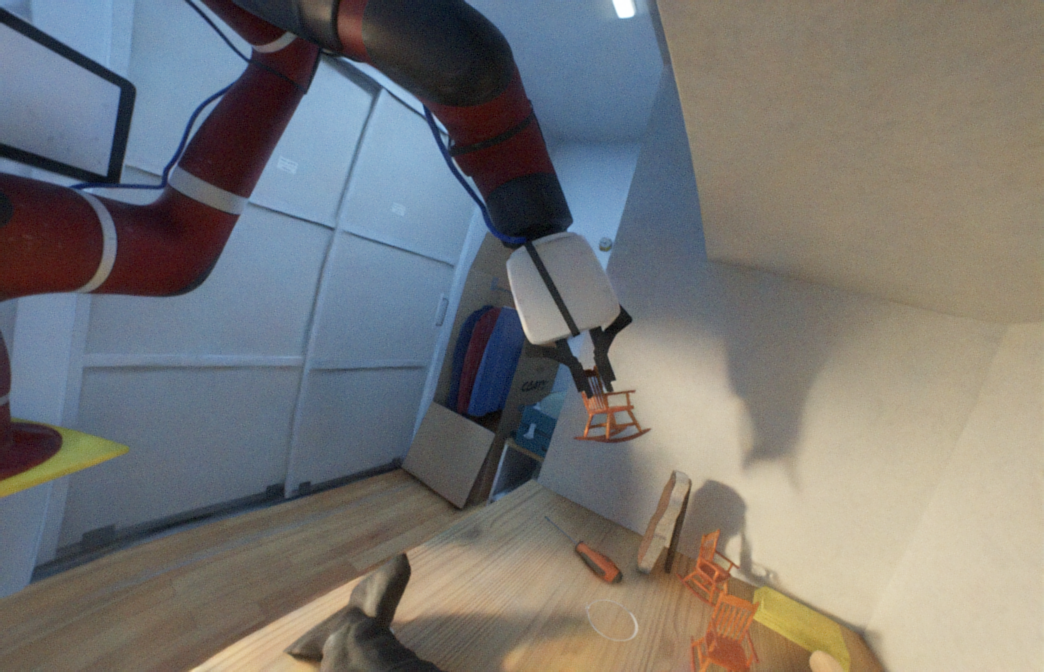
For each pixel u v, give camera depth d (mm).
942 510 333
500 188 330
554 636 307
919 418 366
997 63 104
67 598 799
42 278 296
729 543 470
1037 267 212
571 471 605
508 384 2292
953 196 168
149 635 762
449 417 1968
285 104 433
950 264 243
